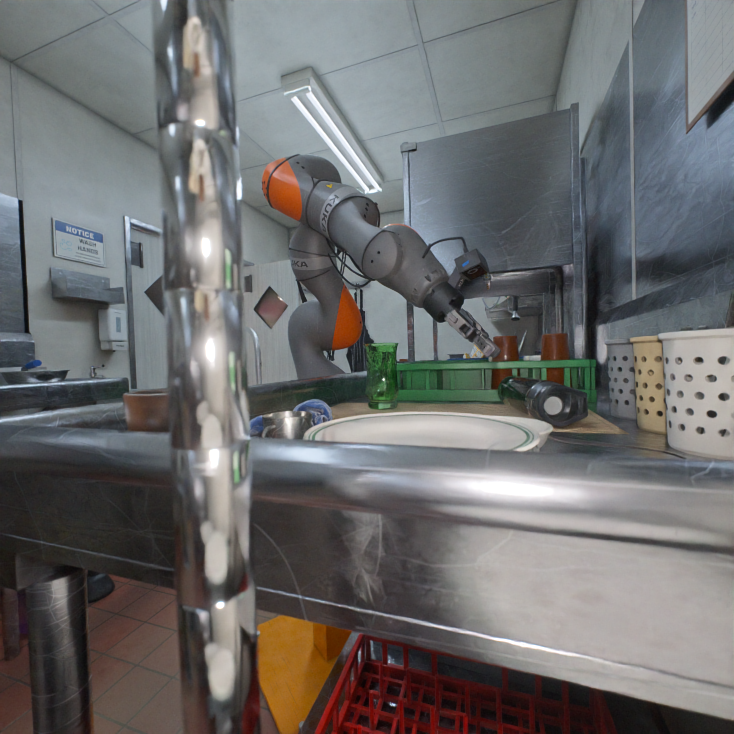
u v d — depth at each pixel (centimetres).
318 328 111.9
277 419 36.3
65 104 196.2
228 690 11.5
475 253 68.0
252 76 187.2
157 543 21.1
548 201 132.7
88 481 22.9
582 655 14.1
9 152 173.1
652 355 50.9
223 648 11.5
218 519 11.4
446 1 150.7
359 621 17.1
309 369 113.1
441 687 80.0
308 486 17.4
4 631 121.2
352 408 85.3
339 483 16.9
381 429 34.8
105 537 22.5
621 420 61.2
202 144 11.1
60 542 24.0
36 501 24.6
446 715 74.3
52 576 30.9
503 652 15.0
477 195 140.6
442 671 86.0
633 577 13.4
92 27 157.2
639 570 13.3
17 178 175.5
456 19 158.9
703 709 12.8
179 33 10.9
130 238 234.0
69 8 148.9
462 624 15.5
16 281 174.3
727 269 55.1
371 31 163.5
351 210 79.4
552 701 74.7
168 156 11.1
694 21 61.2
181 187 11.0
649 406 51.8
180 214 11.0
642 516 13.0
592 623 13.9
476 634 15.4
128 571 22.0
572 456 15.1
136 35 162.0
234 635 11.7
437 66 184.4
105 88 192.3
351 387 107.4
